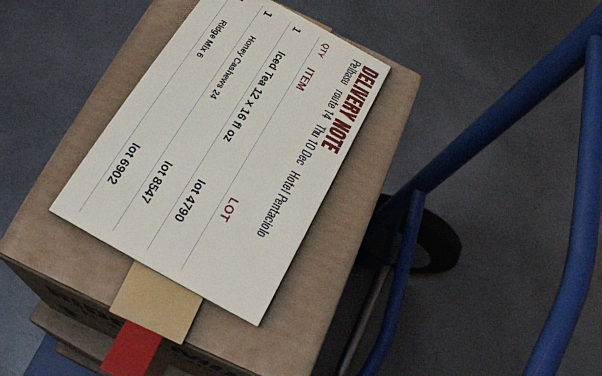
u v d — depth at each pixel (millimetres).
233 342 340
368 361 588
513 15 1288
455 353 1005
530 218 1127
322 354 953
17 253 328
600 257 1138
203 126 374
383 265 910
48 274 328
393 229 787
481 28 1252
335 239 374
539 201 1145
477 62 1219
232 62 393
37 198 340
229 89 386
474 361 1009
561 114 1229
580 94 1261
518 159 1165
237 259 352
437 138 1135
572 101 1249
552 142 1199
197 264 345
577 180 345
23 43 1002
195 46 391
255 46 401
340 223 378
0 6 1014
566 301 311
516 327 1048
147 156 359
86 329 509
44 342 855
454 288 1044
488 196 1120
